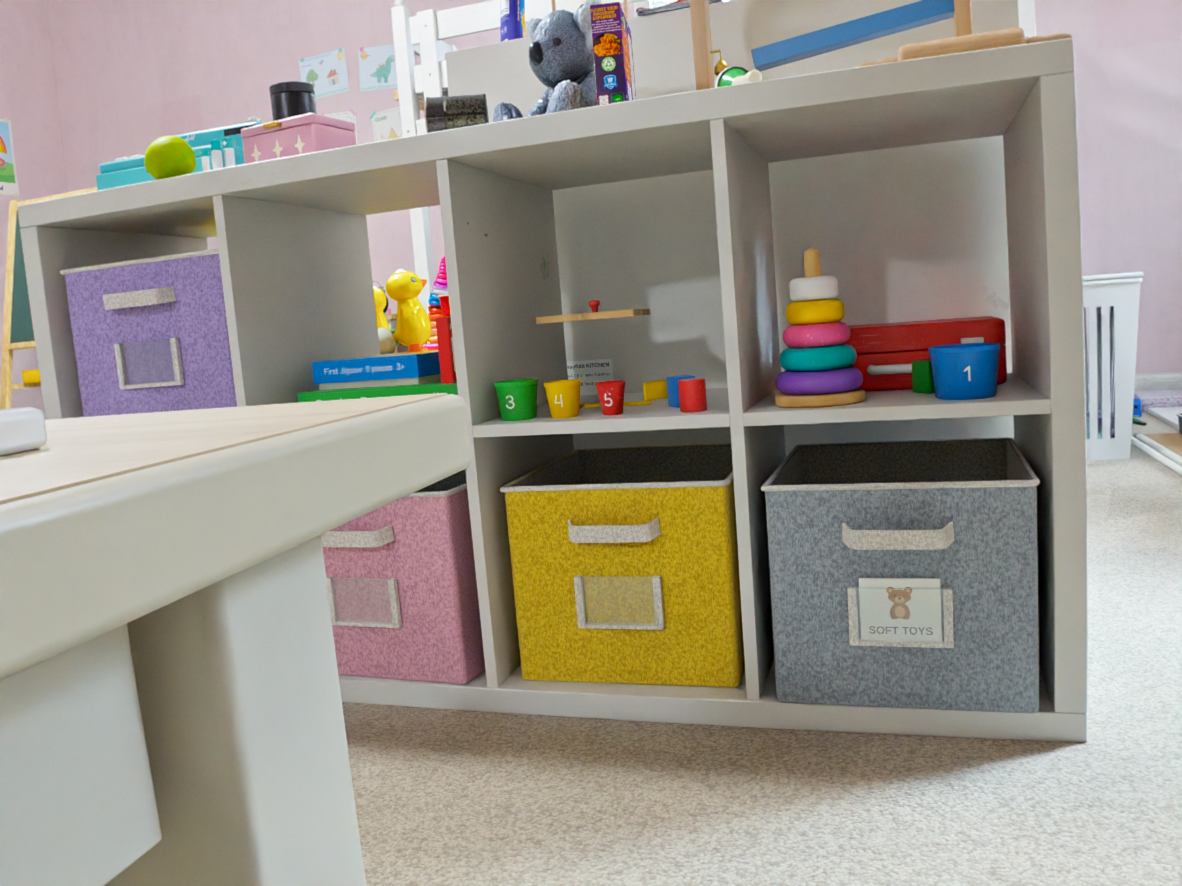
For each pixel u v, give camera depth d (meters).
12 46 5.109
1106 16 3.699
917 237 1.425
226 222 1.313
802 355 1.119
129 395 1.427
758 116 1.082
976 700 1.068
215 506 0.140
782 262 1.493
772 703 1.152
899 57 1.090
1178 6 3.613
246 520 0.147
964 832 0.891
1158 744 1.021
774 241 1.493
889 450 1.376
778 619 1.133
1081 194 3.823
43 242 1.426
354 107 4.800
